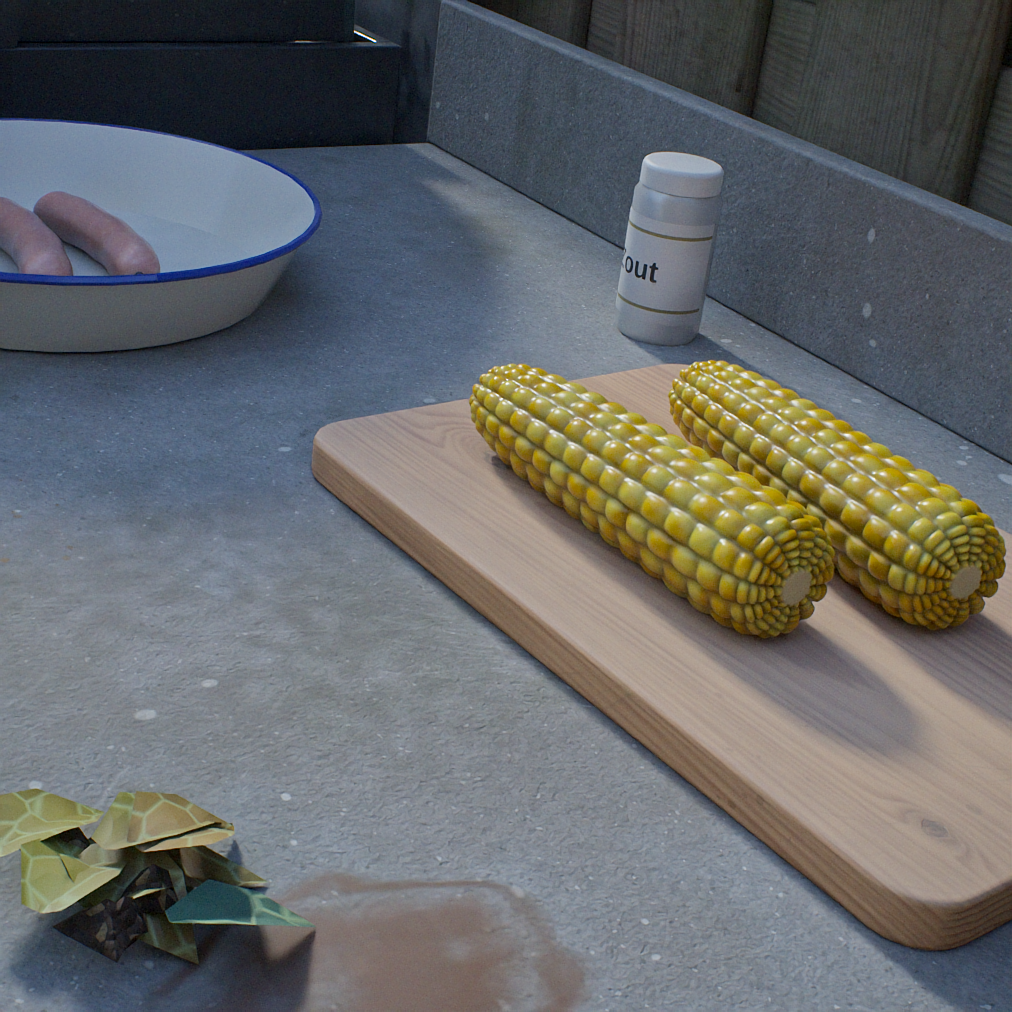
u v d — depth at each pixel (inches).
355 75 44.64
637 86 38.01
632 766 20.45
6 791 18.54
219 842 18.20
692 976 17.20
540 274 37.08
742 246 35.81
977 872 18.21
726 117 35.76
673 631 22.13
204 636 21.92
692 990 17.01
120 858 16.78
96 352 30.03
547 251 38.65
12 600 22.14
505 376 25.87
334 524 25.20
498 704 21.32
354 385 30.12
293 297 33.83
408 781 19.61
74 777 18.91
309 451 27.39
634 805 19.73
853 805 19.06
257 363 30.49
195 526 24.60
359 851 18.35
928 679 21.81
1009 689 21.84
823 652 22.11
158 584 22.97
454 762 20.07
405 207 40.42
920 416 32.15
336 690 21.15
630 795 19.90
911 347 32.12
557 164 41.13
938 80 34.38
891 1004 17.19
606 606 22.51
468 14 43.49
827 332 34.01
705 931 17.86
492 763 20.15
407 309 34.02
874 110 36.00
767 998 17.04
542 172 41.73
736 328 35.44
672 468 22.74
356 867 18.10
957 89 34.00
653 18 41.81
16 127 36.46
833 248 33.50
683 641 21.92
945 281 31.15
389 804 19.17
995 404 30.58
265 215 35.28
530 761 20.28
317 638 22.22
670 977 17.15
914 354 32.08
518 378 25.62
